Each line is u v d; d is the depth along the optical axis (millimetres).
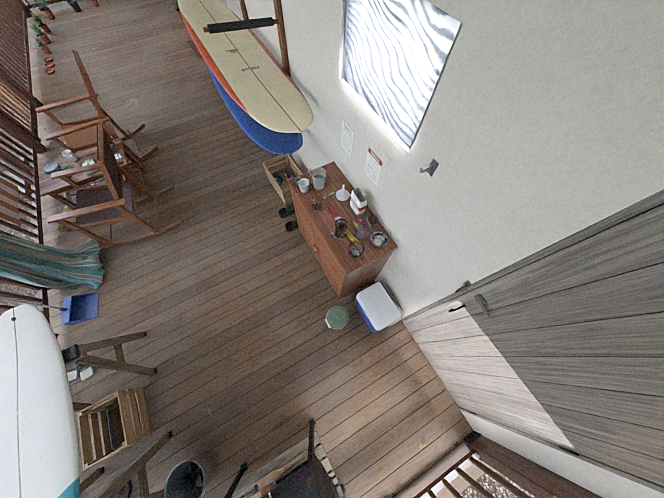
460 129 867
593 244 667
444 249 1256
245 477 1858
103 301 2421
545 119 636
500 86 694
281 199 2937
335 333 2294
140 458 1644
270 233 2742
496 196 860
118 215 2412
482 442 1795
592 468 1035
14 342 1531
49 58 4156
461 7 692
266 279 2516
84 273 2430
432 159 1045
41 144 3231
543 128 649
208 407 2047
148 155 3178
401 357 2208
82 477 1858
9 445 1313
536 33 577
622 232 602
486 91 733
